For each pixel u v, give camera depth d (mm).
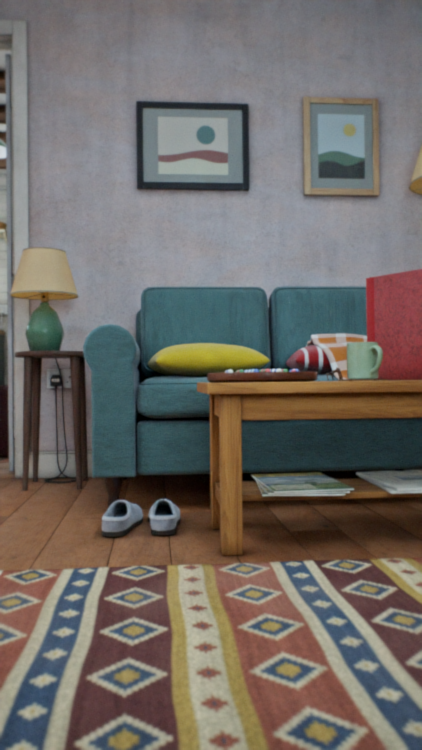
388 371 1790
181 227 2939
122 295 2915
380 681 903
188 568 1454
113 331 2070
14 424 3011
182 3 2947
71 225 2899
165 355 2150
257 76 2973
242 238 2961
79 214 2902
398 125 3025
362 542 1688
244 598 1251
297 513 2057
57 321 2654
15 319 2862
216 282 2950
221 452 1571
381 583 1332
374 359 1608
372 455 2155
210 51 2956
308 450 2138
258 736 767
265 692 875
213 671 940
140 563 1516
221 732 777
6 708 840
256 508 2145
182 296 2625
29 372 2554
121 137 2920
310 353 2238
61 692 881
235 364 2182
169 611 1183
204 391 1630
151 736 770
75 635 1078
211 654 998
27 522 1970
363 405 1609
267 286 2969
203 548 1644
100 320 2906
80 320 2898
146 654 1000
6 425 3667
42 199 2889
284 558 1544
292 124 2984
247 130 2942
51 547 1670
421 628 1092
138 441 2098
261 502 2248
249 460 2122
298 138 2986
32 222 2885
